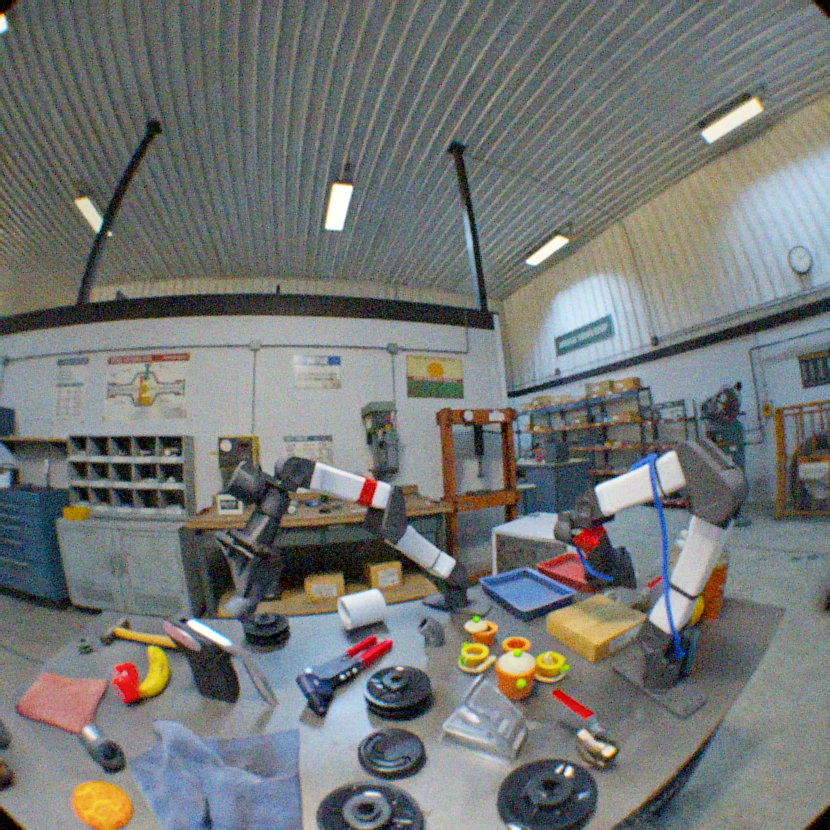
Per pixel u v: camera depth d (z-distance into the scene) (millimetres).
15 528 1183
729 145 2463
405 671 492
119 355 2190
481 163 4176
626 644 492
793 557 1437
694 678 316
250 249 5978
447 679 502
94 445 1884
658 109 2432
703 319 3884
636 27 1336
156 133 2521
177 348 2399
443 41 2099
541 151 3780
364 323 3001
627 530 3610
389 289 8254
